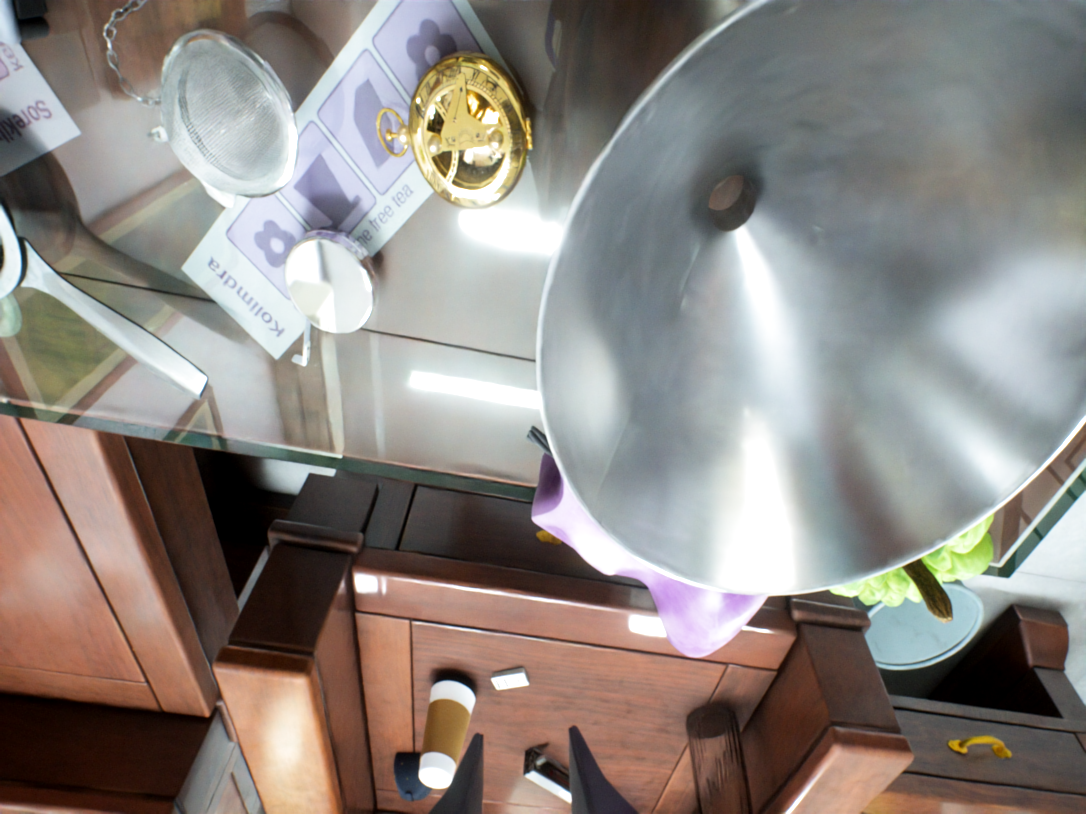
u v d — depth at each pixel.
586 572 0.710
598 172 0.111
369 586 0.659
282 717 0.583
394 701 0.797
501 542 0.719
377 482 0.812
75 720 0.806
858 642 0.698
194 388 0.263
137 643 0.733
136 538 0.627
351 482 0.729
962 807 0.937
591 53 0.220
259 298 0.279
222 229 0.260
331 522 0.680
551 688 0.769
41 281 0.247
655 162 0.135
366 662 0.745
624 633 0.697
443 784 0.688
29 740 0.780
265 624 0.577
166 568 0.685
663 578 0.253
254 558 1.047
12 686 0.798
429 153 0.212
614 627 0.691
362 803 0.878
